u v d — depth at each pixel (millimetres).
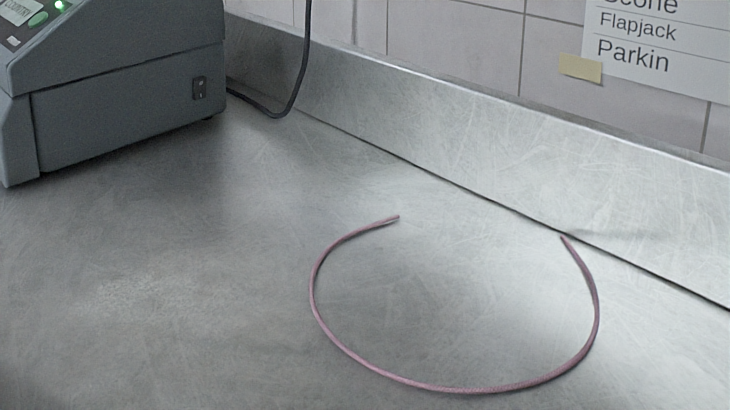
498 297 445
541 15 540
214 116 767
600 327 407
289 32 756
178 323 442
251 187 609
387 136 654
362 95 673
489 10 581
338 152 667
